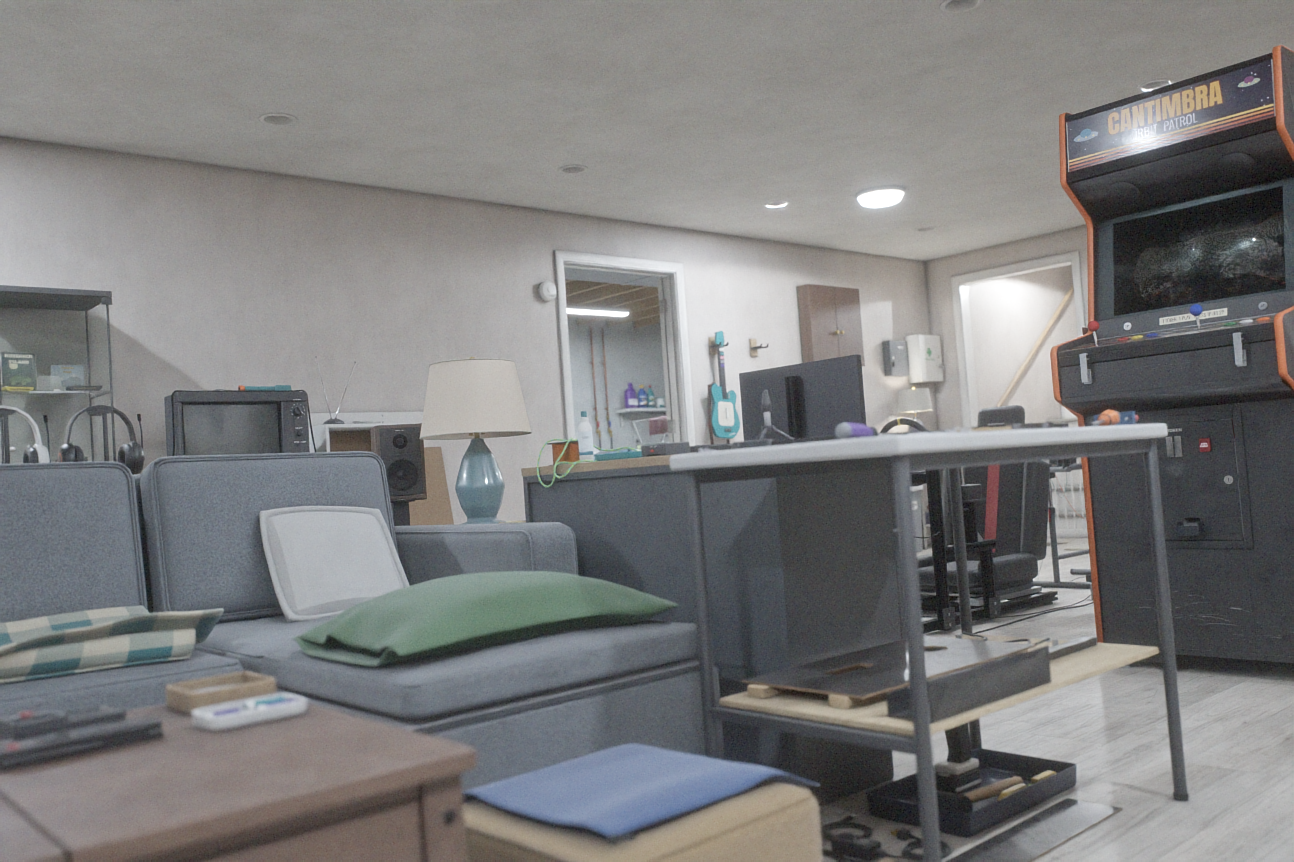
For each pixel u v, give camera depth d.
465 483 3.266
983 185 6.669
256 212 5.354
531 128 5.019
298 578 2.609
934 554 4.340
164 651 2.035
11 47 3.779
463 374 3.208
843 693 1.800
